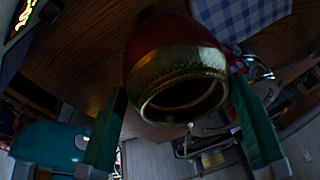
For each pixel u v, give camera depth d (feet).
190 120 0.398
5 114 2.837
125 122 1.195
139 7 0.525
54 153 0.755
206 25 0.624
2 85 0.317
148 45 0.289
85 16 0.504
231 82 0.322
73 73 0.702
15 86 3.354
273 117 3.220
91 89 0.817
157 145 6.683
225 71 0.296
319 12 0.618
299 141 3.323
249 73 0.531
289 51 0.892
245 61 0.563
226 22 0.626
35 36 0.500
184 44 0.264
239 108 0.279
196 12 0.570
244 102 0.253
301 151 3.057
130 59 0.316
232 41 0.718
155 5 0.529
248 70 0.545
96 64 0.689
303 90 3.390
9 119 2.896
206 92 0.410
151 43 0.288
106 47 0.630
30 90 3.608
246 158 4.034
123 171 6.482
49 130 0.865
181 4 0.541
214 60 0.272
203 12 0.574
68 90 0.790
